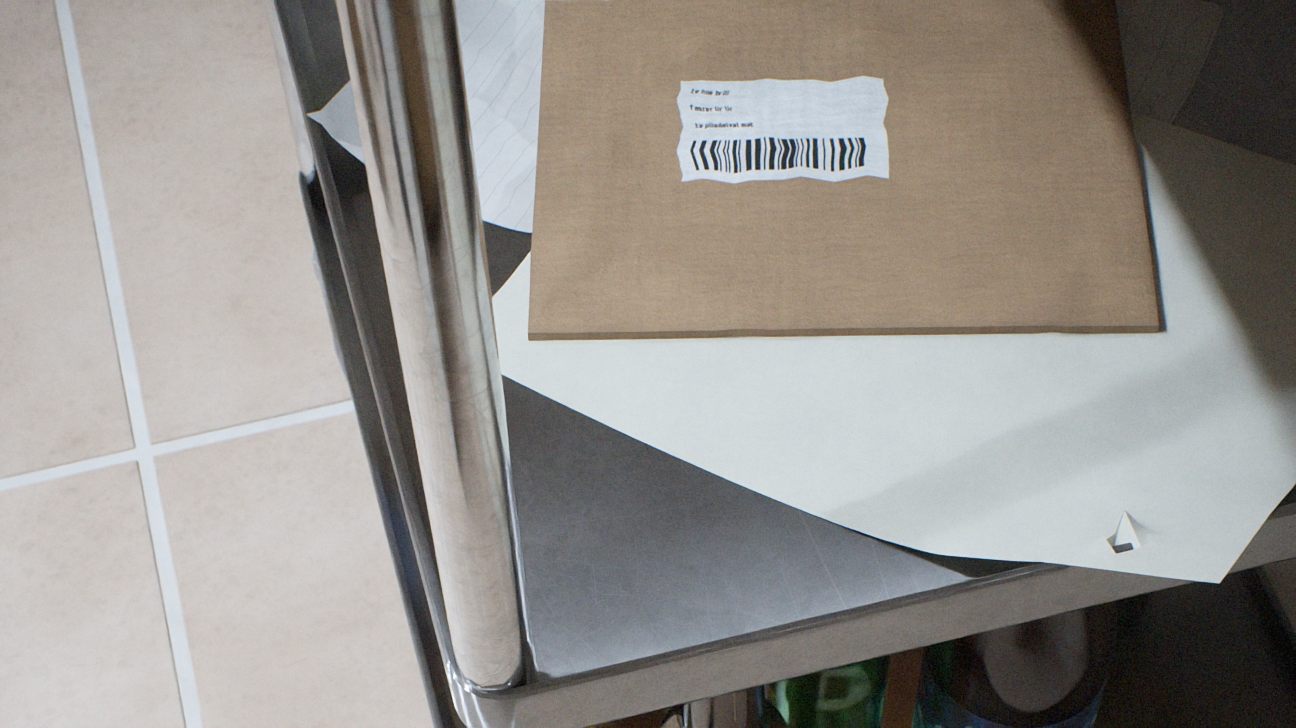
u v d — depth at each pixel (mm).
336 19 871
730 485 745
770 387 765
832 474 745
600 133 825
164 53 1584
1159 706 1100
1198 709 1098
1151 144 812
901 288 778
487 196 818
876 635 704
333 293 1242
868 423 755
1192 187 801
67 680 1317
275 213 1499
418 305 537
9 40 1600
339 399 1414
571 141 824
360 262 803
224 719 1297
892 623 701
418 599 1156
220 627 1330
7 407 1426
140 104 1559
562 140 824
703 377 769
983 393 758
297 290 1463
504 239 807
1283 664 1105
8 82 1578
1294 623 1240
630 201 806
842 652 708
